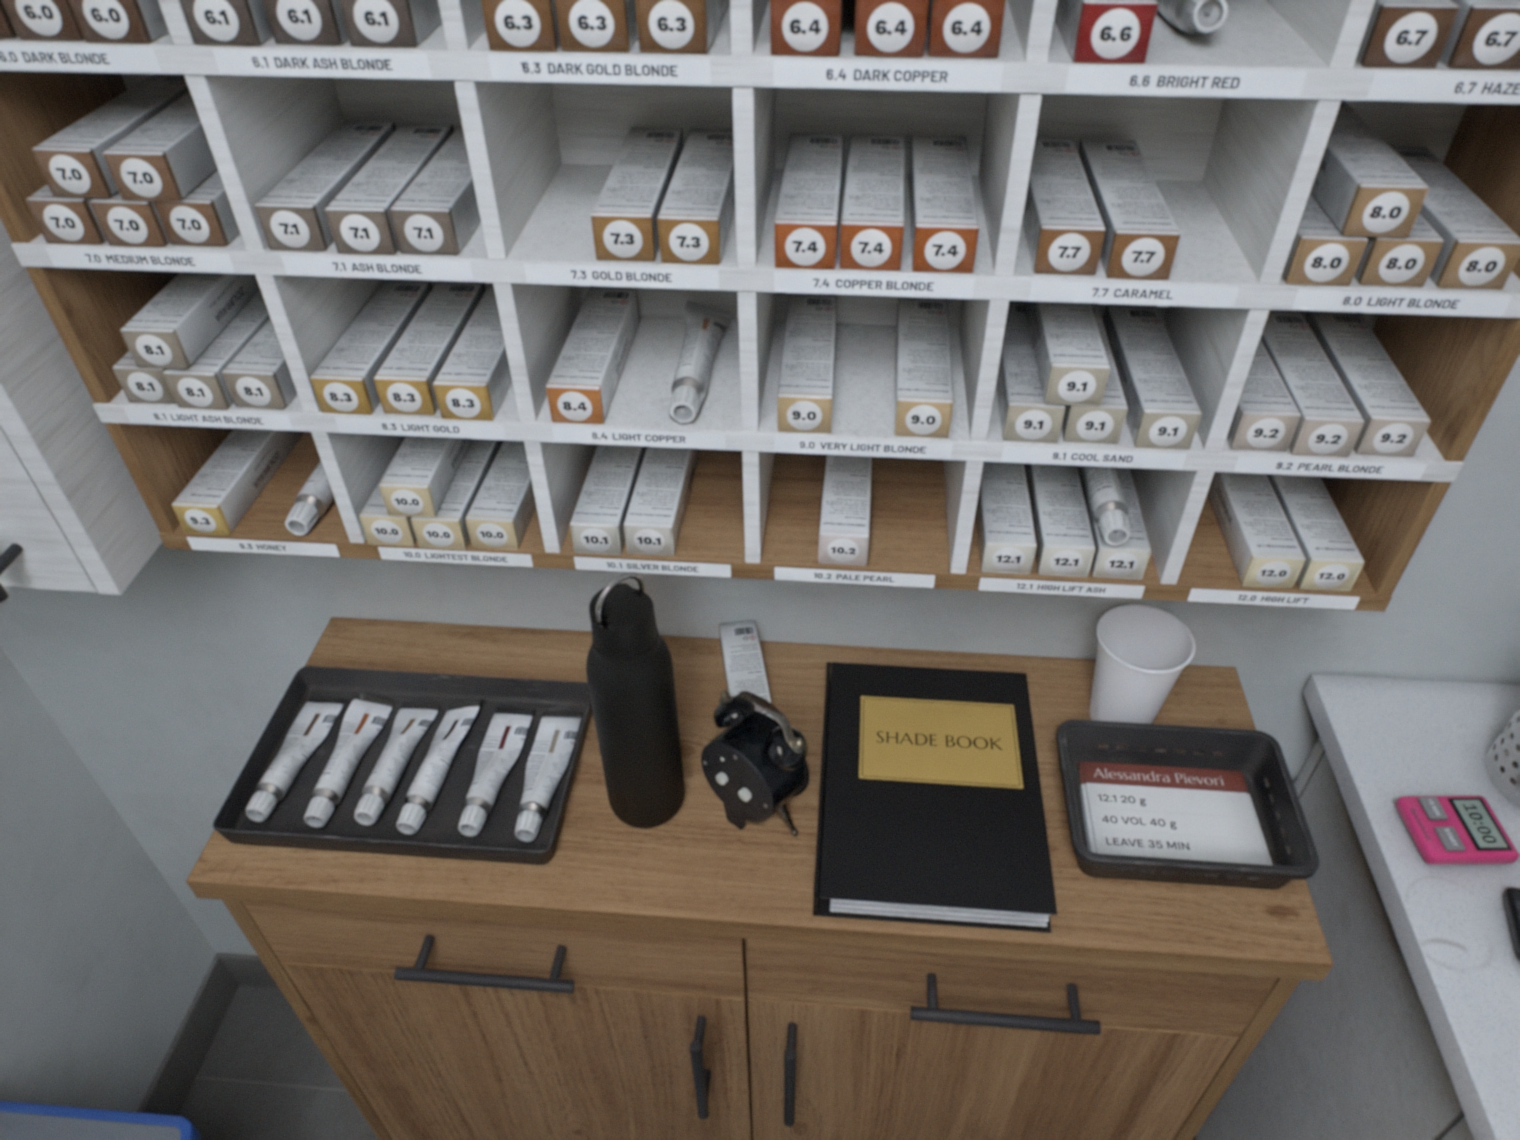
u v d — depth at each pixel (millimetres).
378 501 869
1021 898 893
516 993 1083
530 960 1033
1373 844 978
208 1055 1744
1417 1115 955
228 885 944
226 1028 1777
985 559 838
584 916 929
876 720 1036
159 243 708
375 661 1142
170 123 706
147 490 859
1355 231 639
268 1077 1717
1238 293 669
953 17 581
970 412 766
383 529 863
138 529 888
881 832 942
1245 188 697
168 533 889
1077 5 582
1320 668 1124
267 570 1155
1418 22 562
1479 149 719
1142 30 573
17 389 751
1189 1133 1176
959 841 935
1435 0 564
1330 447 738
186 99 741
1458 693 1101
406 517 854
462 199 701
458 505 864
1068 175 715
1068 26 604
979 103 762
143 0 613
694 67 605
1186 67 584
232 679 1286
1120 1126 1179
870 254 673
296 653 1244
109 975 1506
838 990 1023
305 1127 1660
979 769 992
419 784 985
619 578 813
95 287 783
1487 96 581
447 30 604
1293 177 621
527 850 932
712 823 987
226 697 1310
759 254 700
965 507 802
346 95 795
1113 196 689
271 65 623
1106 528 812
